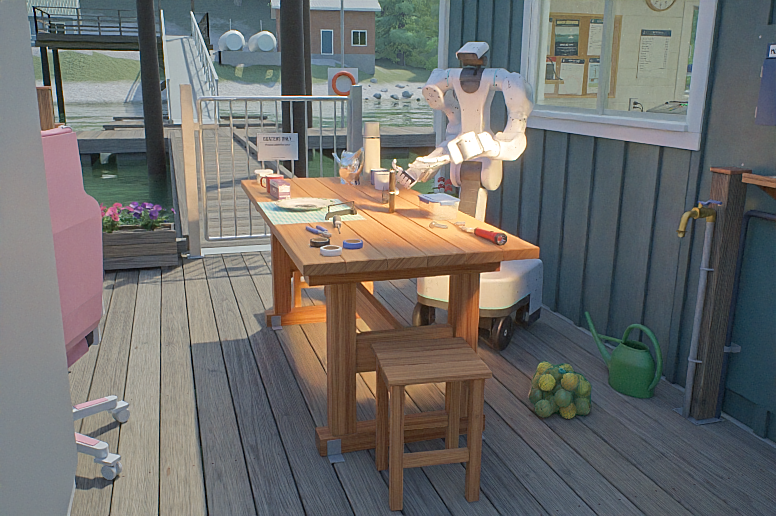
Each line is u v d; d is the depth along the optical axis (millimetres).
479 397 2101
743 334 2647
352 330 2366
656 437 2600
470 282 2459
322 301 4138
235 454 2453
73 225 2246
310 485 2270
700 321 2639
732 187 2491
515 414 2766
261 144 5084
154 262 4734
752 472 2373
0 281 515
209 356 3309
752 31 2538
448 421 2371
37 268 660
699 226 2859
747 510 2163
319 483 2282
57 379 726
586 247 3640
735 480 2325
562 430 2644
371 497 2210
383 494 2226
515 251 2277
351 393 2423
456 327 2487
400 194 3322
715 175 2541
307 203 3013
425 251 2232
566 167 3773
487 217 4780
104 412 2747
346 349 2376
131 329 3658
